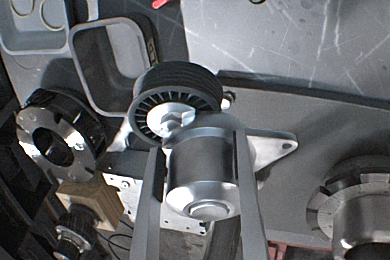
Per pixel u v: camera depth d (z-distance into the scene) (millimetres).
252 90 320
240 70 322
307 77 317
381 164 356
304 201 442
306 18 268
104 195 472
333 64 300
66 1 246
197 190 171
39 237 2428
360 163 362
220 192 174
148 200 162
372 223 321
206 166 172
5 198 1596
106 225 503
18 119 336
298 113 333
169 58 319
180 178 172
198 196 173
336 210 373
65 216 439
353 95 324
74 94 370
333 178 344
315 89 326
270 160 214
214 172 171
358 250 386
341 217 354
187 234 2451
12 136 1643
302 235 537
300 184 417
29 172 1823
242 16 275
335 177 343
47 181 2050
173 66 179
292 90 320
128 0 268
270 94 321
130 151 432
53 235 2116
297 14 266
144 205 161
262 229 146
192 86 175
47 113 322
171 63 180
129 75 337
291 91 319
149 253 149
